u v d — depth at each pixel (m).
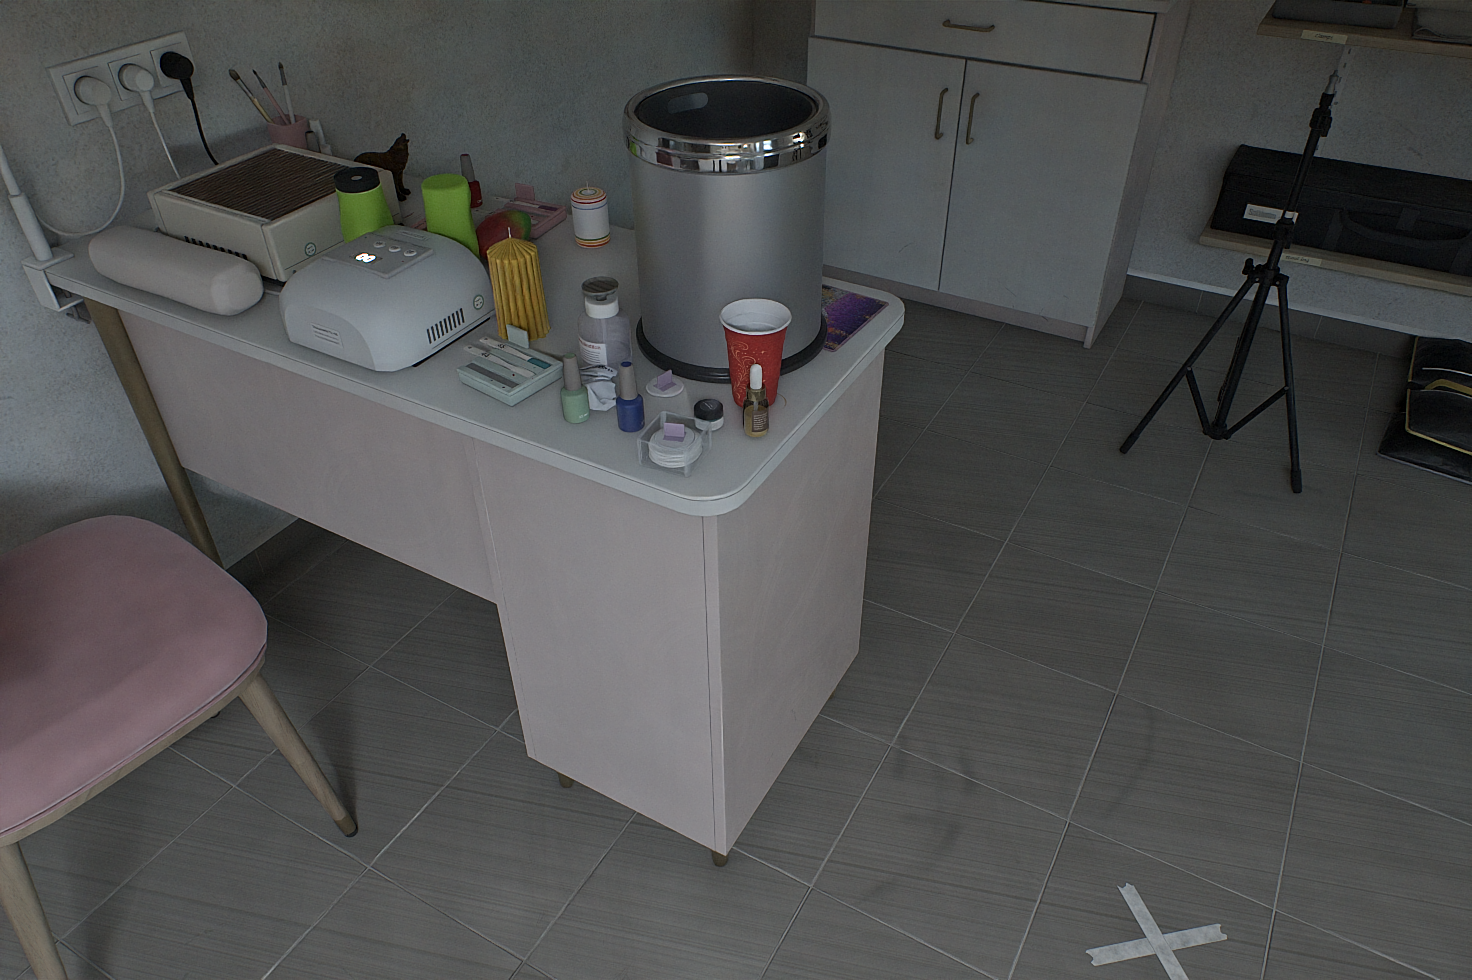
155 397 1.692
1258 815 1.665
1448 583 2.081
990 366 2.737
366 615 2.036
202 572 1.433
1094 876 1.584
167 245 1.424
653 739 1.439
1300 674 1.895
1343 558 2.140
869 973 1.469
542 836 1.646
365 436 1.444
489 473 1.295
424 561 1.547
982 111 2.584
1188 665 1.914
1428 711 1.827
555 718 1.545
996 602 2.047
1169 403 2.592
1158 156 2.790
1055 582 2.091
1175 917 1.531
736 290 1.193
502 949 1.502
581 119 2.589
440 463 1.388
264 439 1.589
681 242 1.170
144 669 1.284
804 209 1.174
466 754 1.772
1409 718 1.816
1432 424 2.329
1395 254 2.410
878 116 2.725
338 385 1.302
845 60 2.689
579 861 1.611
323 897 1.569
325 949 1.505
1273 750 1.765
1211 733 1.793
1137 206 2.776
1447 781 1.714
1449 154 2.470
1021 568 2.124
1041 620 2.008
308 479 1.588
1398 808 1.674
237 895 1.573
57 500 1.715
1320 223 2.452
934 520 2.246
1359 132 2.535
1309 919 1.528
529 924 1.532
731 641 1.278
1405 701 1.845
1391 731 1.794
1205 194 2.782
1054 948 1.496
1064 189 2.587
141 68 1.586
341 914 1.547
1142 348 2.801
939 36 2.540
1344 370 2.704
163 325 1.555
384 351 1.262
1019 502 2.291
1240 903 1.548
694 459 1.124
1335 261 2.437
